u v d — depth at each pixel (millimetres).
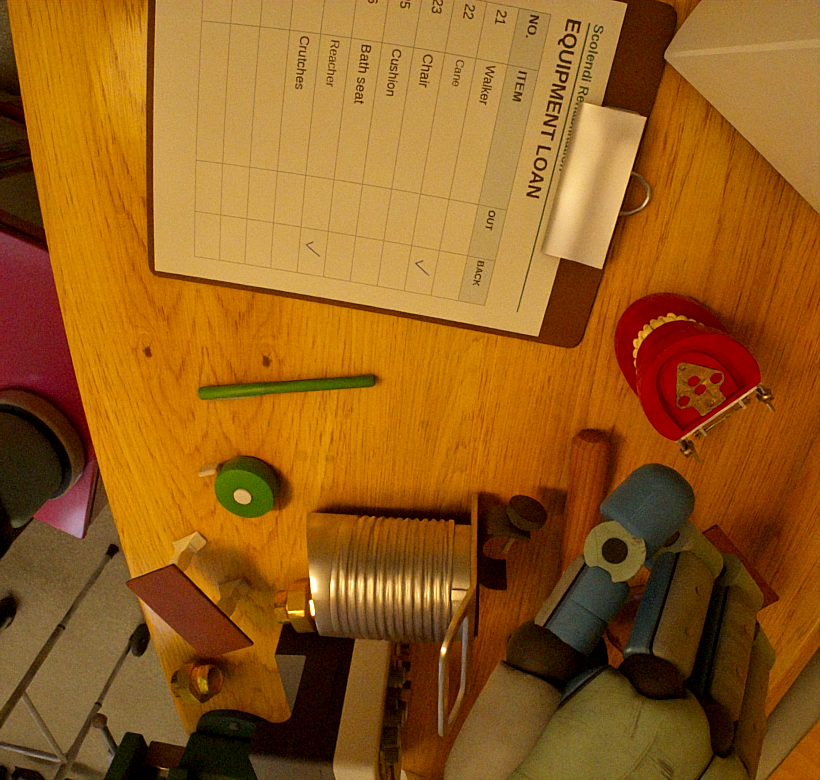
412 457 469
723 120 326
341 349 426
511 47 313
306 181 362
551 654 121
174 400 461
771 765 478
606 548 127
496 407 440
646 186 346
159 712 2392
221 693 672
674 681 109
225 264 394
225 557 547
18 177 820
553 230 361
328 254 385
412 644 589
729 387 347
